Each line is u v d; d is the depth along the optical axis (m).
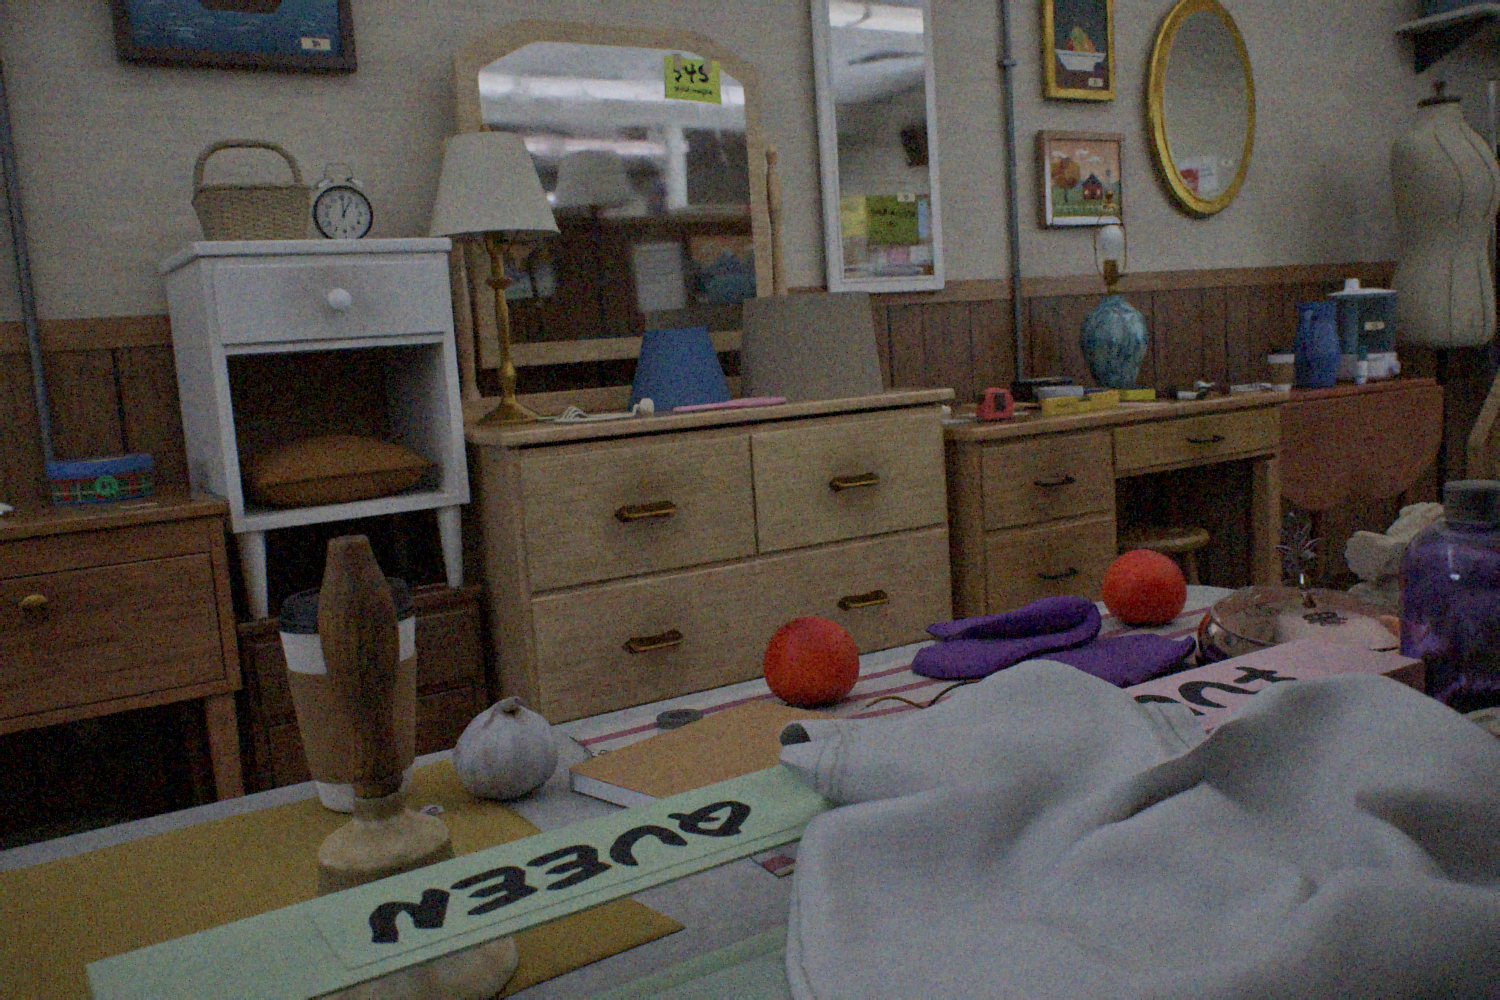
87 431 2.178
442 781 0.660
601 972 0.447
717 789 0.444
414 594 2.107
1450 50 3.957
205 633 1.844
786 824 0.407
